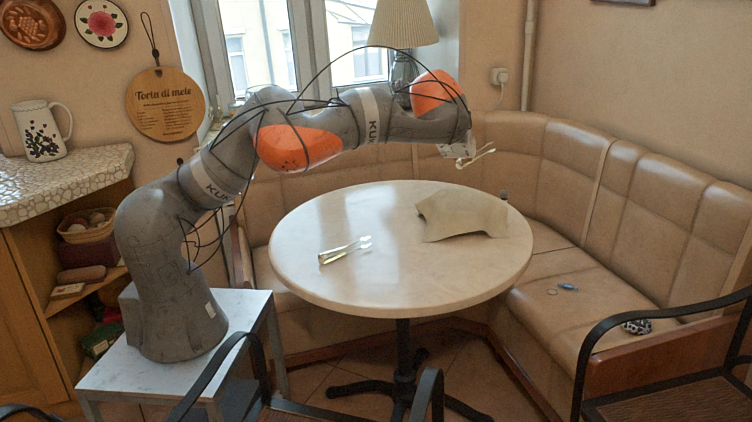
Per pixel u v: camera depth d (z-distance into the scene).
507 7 2.247
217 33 2.312
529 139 2.183
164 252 1.258
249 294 1.635
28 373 1.807
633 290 1.736
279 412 1.353
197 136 2.090
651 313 1.245
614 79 1.909
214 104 2.447
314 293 1.314
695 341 1.410
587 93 2.064
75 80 1.893
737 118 1.475
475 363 2.101
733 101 1.478
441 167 2.284
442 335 2.185
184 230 1.306
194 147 2.100
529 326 1.670
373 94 1.203
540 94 2.374
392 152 2.203
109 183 1.796
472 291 1.285
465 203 1.539
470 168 2.303
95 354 1.973
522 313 1.705
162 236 1.243
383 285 1.329
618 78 1.888
